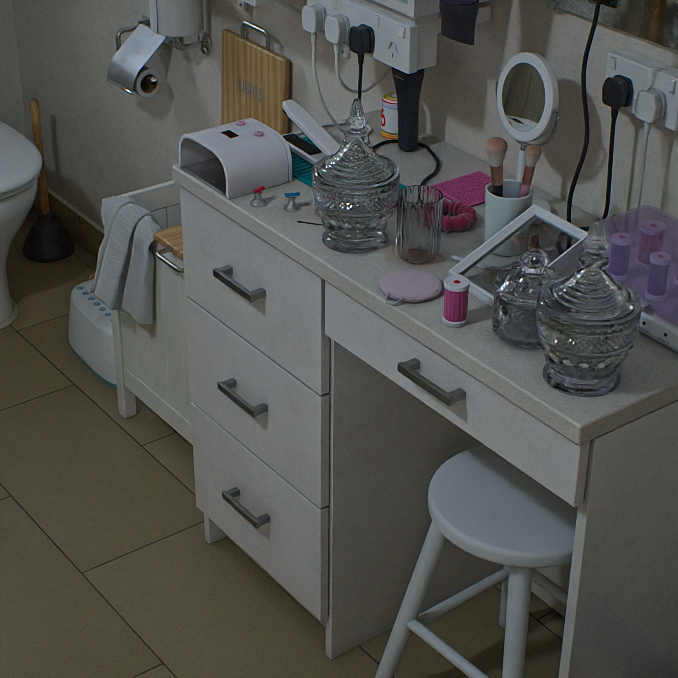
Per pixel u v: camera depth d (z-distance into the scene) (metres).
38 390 3.318
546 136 2.327
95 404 3.273
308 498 2.418
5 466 3.063
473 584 2.738
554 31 2.241
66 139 3.828
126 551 2.825
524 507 2.220
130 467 3.064
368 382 2.330
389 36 2.275
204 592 2.723
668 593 2.078
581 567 1.910
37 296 3.697
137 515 2.923
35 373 3.380
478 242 2.201
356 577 2.517
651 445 1.889
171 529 2.885
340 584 2.499
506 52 2.344
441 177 2.404
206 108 3.182
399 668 2.554
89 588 2.730
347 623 2.556
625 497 1.903
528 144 2.215
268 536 2.580
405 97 2.433
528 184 2.115
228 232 2.368
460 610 2.686
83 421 3.211
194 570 2.778
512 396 1.868
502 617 2.628
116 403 3.275
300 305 2.251
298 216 2.273
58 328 3.559
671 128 2.058
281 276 2.272
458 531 2.164
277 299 2.304
